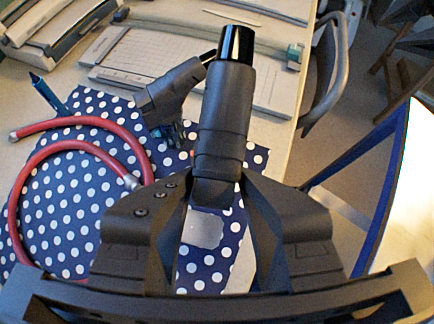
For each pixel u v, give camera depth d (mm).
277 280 73
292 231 69
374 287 54
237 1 482
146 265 63
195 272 257
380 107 1366
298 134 1216
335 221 707
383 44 1733
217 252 269
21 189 277
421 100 1142
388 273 59
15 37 314
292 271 61
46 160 301
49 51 342
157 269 75
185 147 326
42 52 333
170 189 98
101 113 342
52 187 285
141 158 298
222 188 118
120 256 65
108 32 411
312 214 72
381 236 256
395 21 183
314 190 856
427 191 285
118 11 404
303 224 70
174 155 320
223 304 54
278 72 383
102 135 326
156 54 384
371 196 1088
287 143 341
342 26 425
